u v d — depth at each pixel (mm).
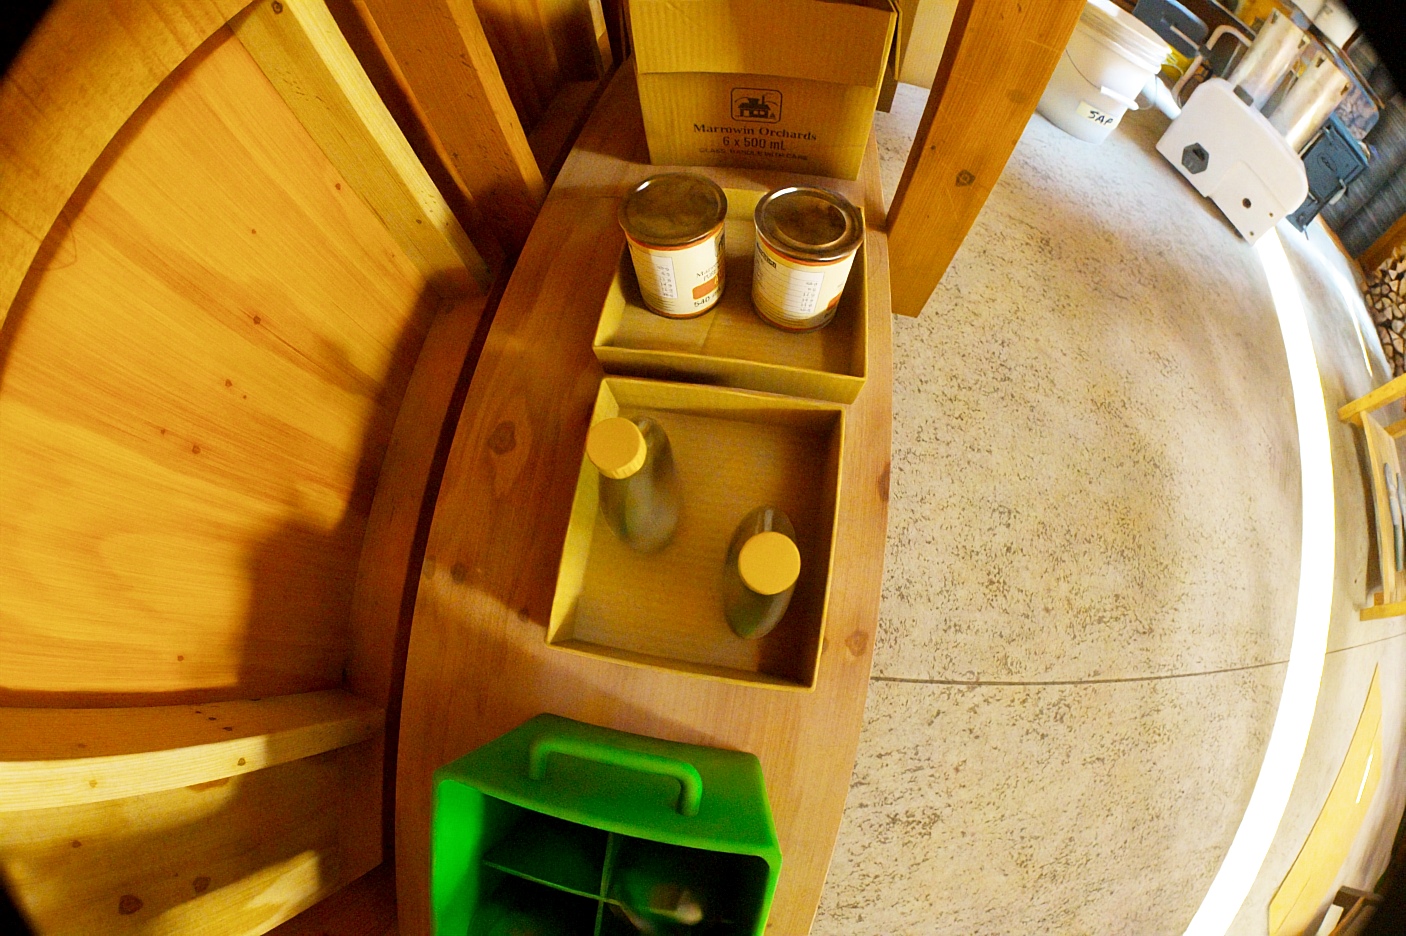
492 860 242
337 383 456
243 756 250
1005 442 559
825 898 426
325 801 422
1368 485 438
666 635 378
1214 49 607
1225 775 374
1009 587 512
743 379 414
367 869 414
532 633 388
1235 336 585
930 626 509
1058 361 586
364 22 282
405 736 366
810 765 347
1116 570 501
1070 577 507
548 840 292
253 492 350
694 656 372
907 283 546
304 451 419
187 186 190
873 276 462
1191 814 370
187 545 267
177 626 249
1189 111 543
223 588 311
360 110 287
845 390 398
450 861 203
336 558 486
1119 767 425
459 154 421
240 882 238
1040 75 225
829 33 307
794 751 351
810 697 362
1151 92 885
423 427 571
